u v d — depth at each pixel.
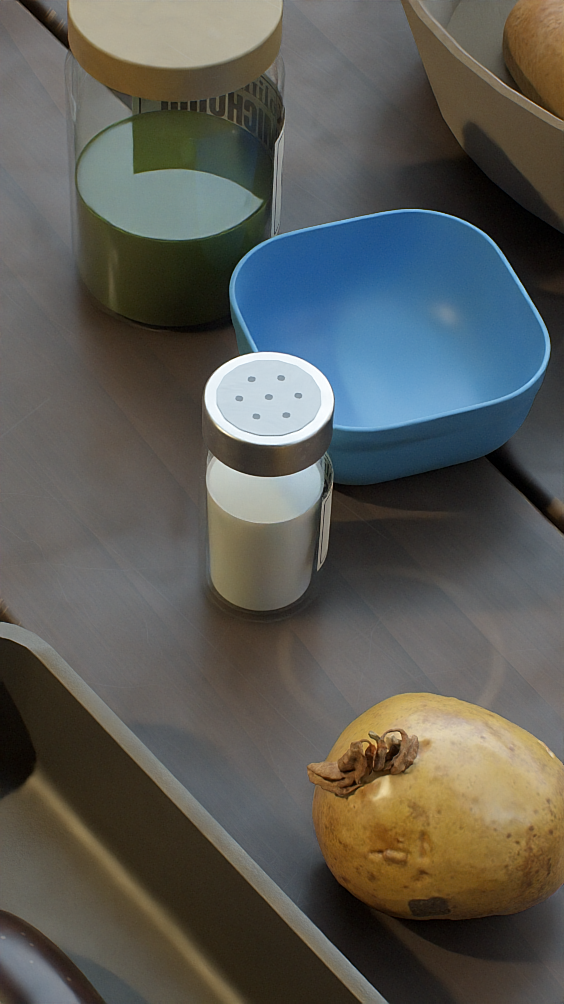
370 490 0.808
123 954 0.681
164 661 0.756
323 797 0.675
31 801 0.715
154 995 0.672
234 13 0.783
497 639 0.767
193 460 0.814
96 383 0.837
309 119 0.937
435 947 0.690
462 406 0.827
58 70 0.952
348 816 0.663
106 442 0.818
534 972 0.686
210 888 0.660
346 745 0.677
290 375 0.722
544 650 0.764
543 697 0.752
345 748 0.676
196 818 0.652
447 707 0.676
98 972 0.677
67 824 0.709
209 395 0.715
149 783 0.662
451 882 0.658
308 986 0.637
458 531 0.797
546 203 0.883
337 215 0.900
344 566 0.785
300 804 0.722
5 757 0.723
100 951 0.681
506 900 0.665
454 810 0.655
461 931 0.694
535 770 0.668
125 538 0.790
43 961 0.639
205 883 0.661
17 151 0.918
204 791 0.724
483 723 0.673
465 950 0.690
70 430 0.821
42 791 0.716
